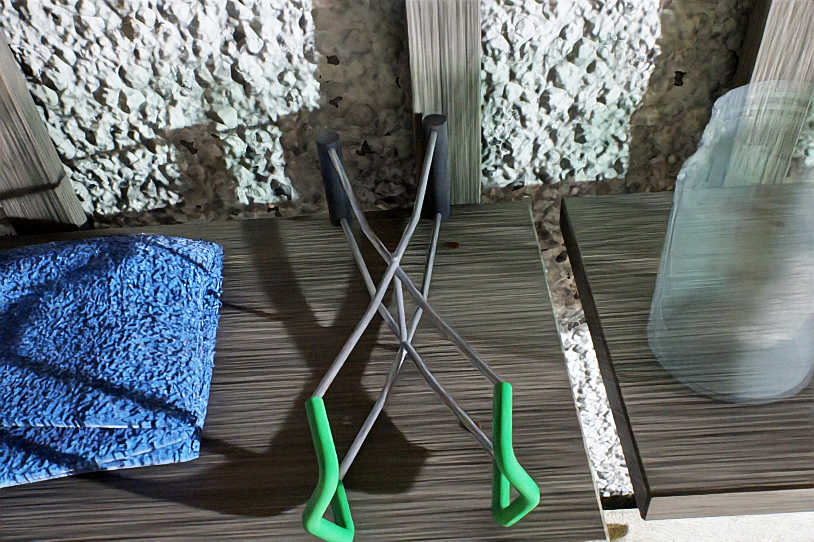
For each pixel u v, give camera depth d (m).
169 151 0.471
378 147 0.473
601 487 0.737
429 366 0.372
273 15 0.412
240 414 0.357
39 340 0.372
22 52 0.424
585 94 0.449
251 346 0.390
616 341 0.376
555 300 0.561
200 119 0.457
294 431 0.348
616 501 0.754
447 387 0.361
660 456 0.325
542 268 0.420
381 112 0.455
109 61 0.428
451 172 0.454
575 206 0.460
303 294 0.417
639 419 0.340
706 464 0.320
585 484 0.317
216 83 0.440
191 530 0.313
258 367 0.379
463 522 0.308
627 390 0.353
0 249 0.466
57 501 0.328
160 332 0.372
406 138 0.469
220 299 0.418
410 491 0.320
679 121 0.466
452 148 0.442
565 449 0.331
